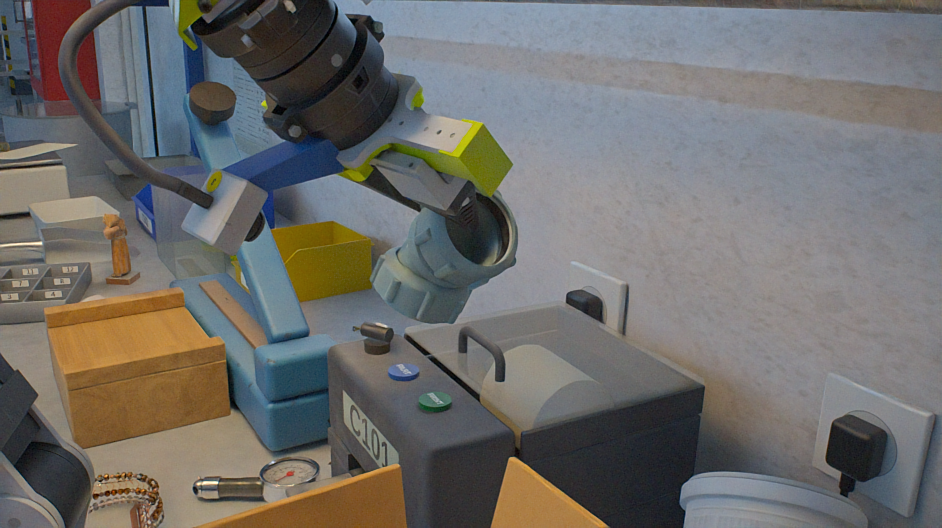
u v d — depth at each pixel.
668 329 0.786
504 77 0.959
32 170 1.618
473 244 0.542
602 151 0.830
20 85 10.526
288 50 0.386
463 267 0.486
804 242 0.641
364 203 1.354
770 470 0.703
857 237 0.601
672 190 0.755
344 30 0.404
